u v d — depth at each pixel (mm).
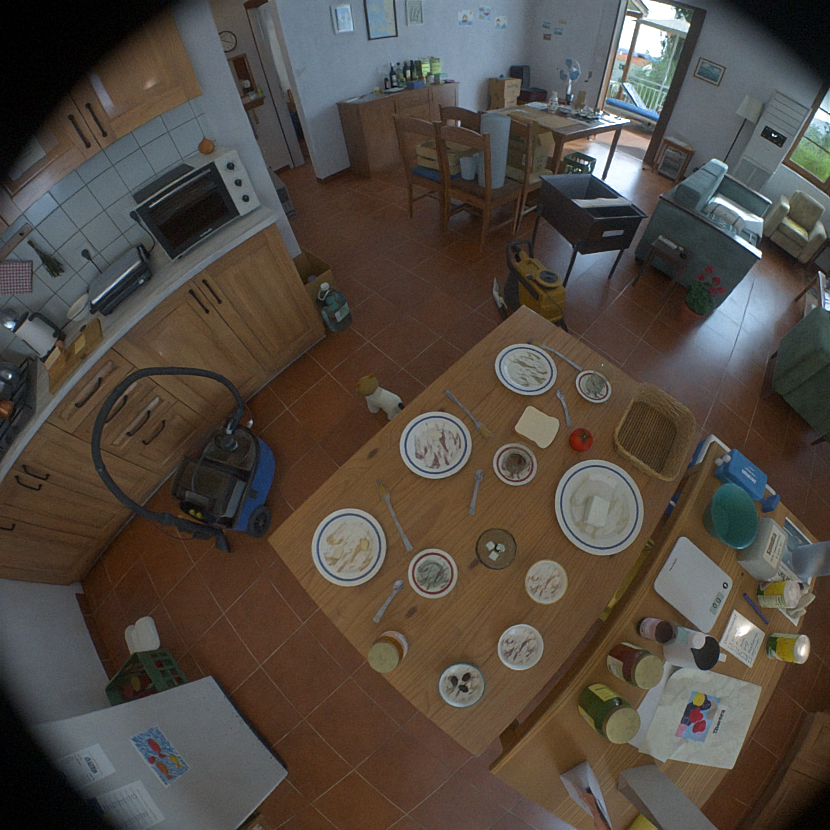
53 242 704
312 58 1786
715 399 1749
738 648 568
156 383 1156
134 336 953
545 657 624
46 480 850
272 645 1226
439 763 1024
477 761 1026
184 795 510
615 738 417
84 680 847
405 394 1761
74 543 1094
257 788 746
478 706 582
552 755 511
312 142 2490
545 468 809
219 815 534
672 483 784
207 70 726
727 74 1805
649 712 535
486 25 2394
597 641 687
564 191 1919
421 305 2046
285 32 1440
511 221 2309
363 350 1895
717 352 1915
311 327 1740
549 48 2863
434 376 1808
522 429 840
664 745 494
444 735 1081
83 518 1101
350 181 2953
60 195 616
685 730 503
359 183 2914
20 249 586
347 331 1964
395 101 2392
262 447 1413
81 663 901
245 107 2294
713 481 762
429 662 624
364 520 742
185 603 1276
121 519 1327
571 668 683
